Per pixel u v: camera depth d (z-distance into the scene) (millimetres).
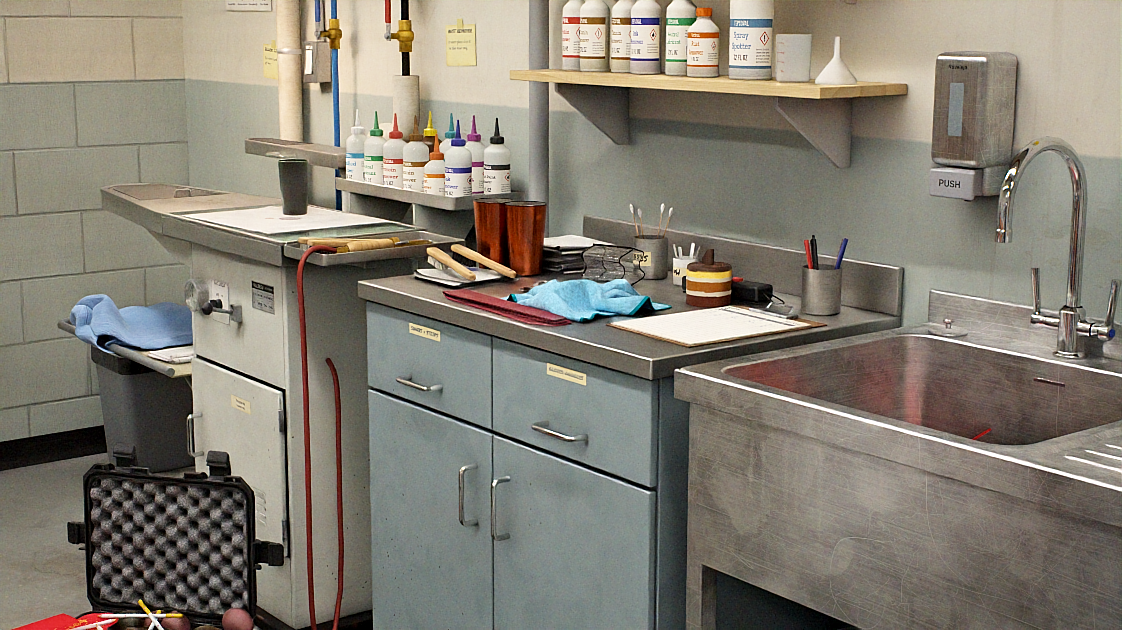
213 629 3252
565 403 2723
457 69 3924
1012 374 2572
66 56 4932
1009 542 1983
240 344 3709
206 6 4994
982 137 2586
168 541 3431
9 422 4996
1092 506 1874
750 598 2752
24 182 4910
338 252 3327
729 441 2373
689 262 3154
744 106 3139
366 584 3750
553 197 3671
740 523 2374
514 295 2938
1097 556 1883
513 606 2923
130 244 5152
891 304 2872
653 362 2513
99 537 3472
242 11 4803
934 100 2650
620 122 3405
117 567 3467
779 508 2304
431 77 4021
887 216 2879
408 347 3114
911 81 2801
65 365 5080
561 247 3288
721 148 3205
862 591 2192
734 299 3027
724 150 3199
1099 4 2490
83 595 3945
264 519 3676
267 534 3672
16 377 4987
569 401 2713
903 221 2851
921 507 2090
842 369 2627
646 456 2565
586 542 2721
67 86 4948
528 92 3701
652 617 2616
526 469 2839
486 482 2948
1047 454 2002
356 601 3739
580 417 2694
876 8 2845
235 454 3761
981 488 2008
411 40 3995
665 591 2621
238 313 3677
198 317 3878
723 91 2853
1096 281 2550
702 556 2452
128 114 5082
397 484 3209
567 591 2781
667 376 2538
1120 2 2461
